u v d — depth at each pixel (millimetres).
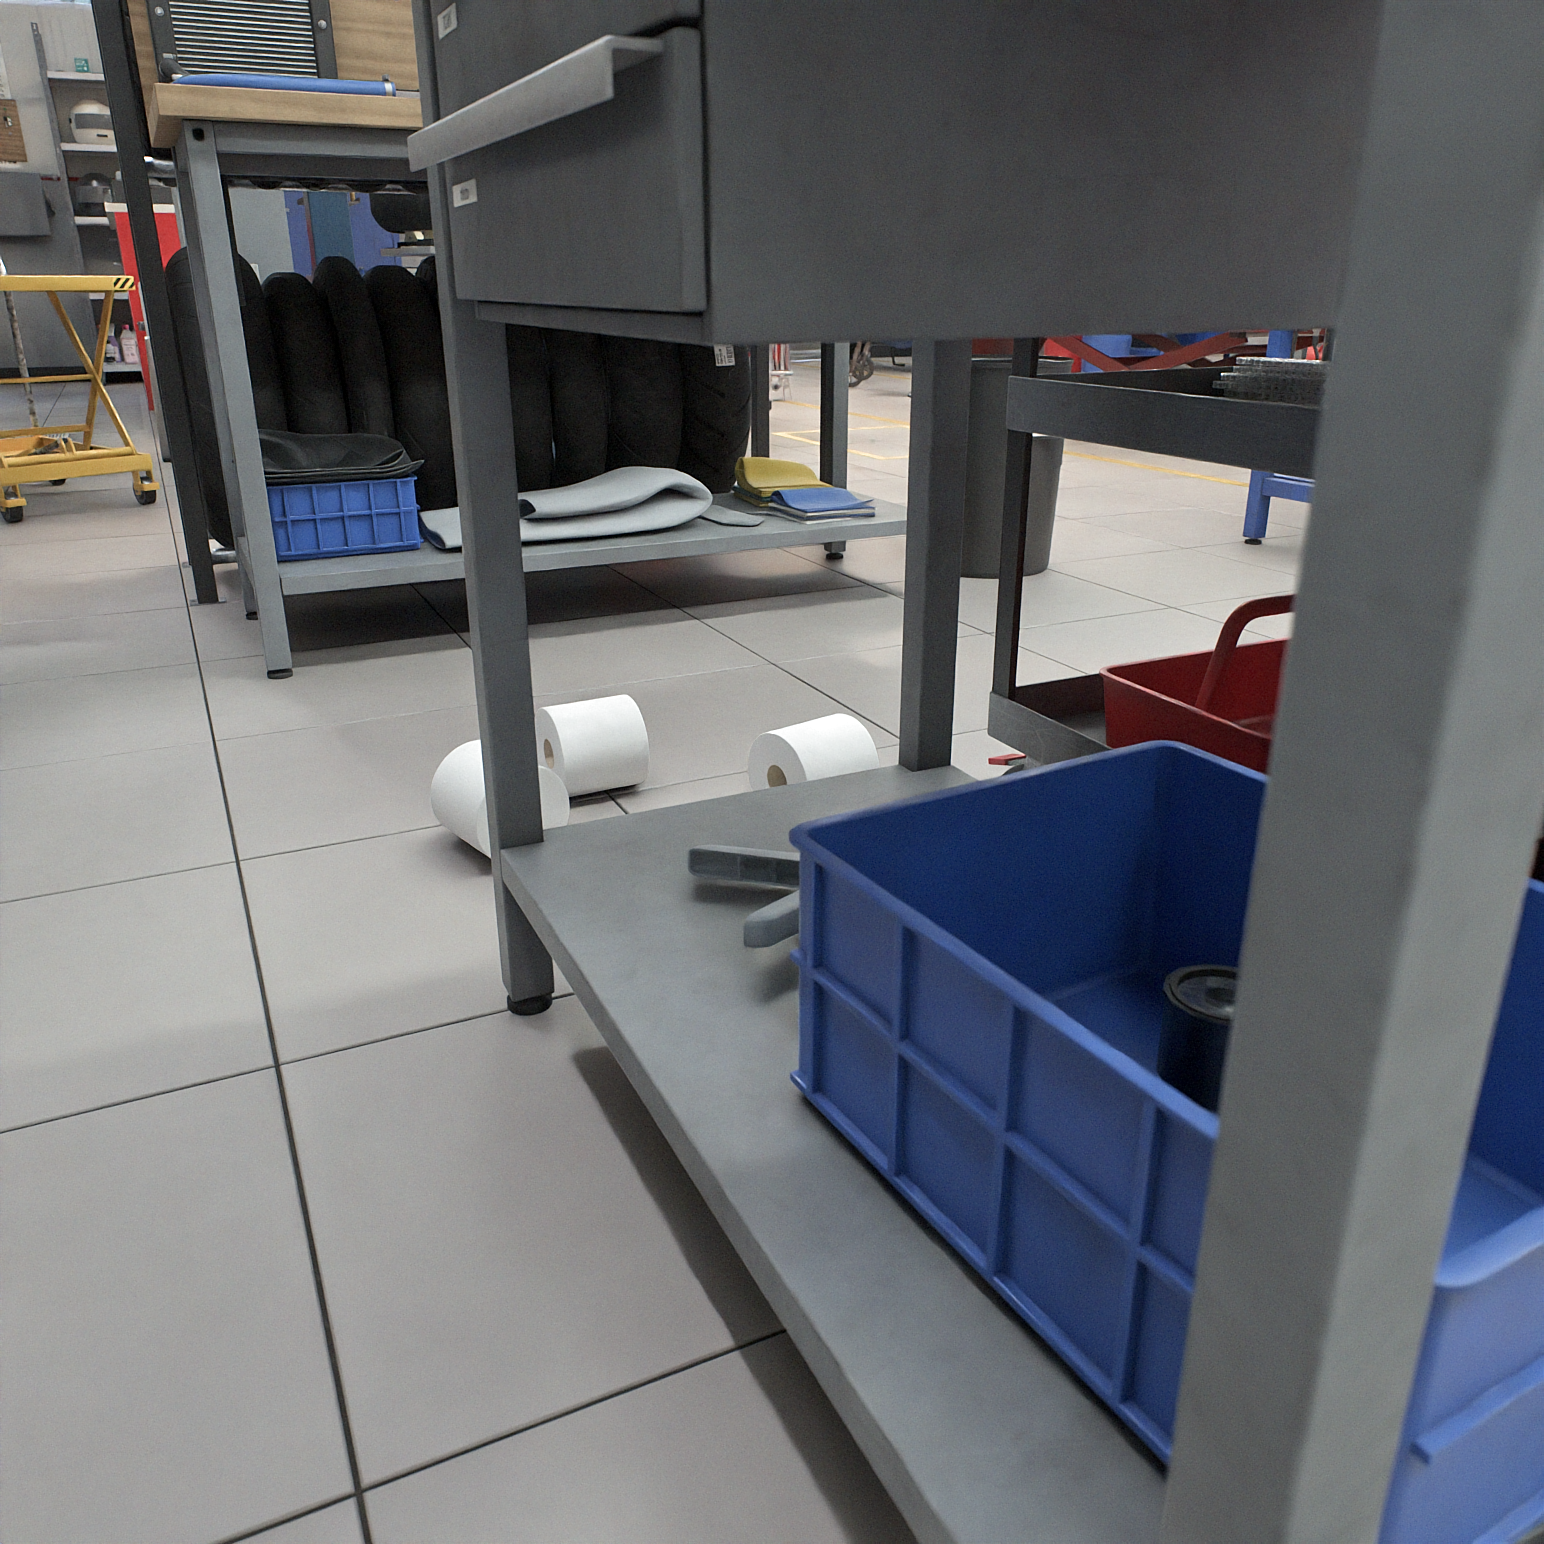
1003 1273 594
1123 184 610
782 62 522
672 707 1975
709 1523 680
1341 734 262
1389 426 240
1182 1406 346
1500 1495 468
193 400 2437
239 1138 986
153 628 2432
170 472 4406
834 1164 694
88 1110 1023
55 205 7943
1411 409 236
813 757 1489
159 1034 1122
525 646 1034
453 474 2720
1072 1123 528
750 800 1193
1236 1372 323
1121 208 614
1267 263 663
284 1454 721
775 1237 642
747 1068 779
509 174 738
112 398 7157
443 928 1304
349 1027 1131
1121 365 5326
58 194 7932
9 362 8098
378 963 1237
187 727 1893
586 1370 775
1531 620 243
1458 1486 445
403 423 2616
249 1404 753
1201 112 616
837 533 2493
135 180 2326
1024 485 1288
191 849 1487
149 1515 687
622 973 886
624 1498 694
